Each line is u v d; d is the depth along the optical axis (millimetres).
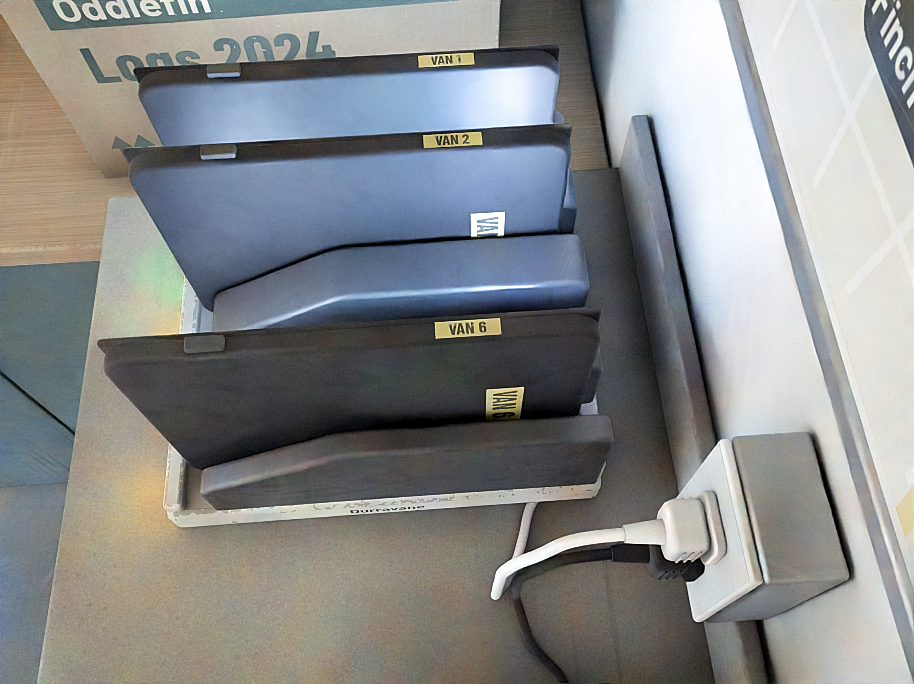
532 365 468
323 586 590
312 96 531
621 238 715
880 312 317
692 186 592
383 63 521
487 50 525
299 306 561
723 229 534
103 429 643
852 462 339
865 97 319
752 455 412
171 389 463
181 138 558
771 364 470
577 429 506
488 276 554
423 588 588
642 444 634
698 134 572
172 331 679
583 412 570
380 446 502
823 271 361
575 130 869
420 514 612
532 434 505
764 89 413
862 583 383
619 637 573
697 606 476
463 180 517
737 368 525
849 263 338
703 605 464
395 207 537
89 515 614
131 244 716
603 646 571
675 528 421
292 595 587
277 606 584
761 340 483
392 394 490
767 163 404
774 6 395
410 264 558
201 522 590
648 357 665
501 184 523
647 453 630
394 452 501
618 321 680
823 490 404
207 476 543
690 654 568
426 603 584
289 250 572
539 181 523
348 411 509
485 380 482
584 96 888
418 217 548
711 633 558
